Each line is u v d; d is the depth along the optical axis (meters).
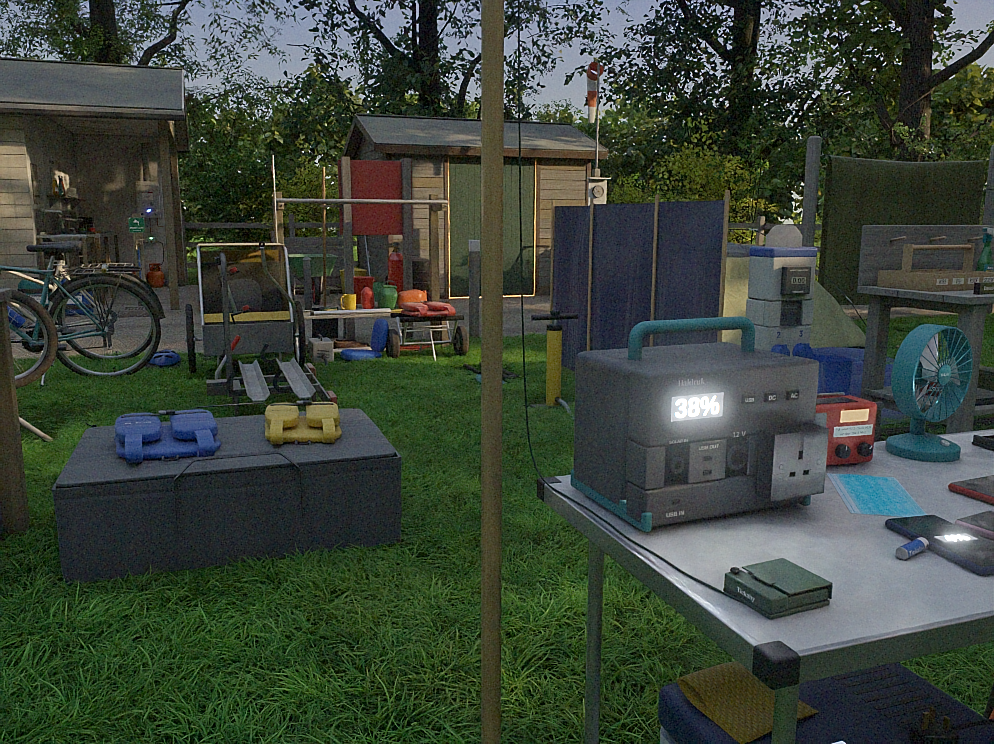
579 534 2.792
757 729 1.094
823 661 0.728
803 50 14.029
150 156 13.071
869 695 1.182
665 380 0.961
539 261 11.837
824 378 3.752
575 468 1.140
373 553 2.629
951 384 1.364
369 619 2.186
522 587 2.370
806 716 1.126
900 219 8.445
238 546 2.583
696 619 0.822
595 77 10.594
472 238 11.455
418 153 10.853
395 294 6.911
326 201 6.430
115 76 10.421
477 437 4.011
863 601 0.820
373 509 2.711
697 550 0.946
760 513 1.067
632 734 1.677
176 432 2.701
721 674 1.188
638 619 2.158
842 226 8.230
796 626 0.769
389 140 10.794
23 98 8.917
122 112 9.022
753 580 0.818
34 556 2.617
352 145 12.670
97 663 1.965
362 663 1.966
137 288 5.471
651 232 4.561
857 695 1.182
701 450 0.999
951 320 8.712
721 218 3.902
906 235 3.829
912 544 0.928
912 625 0.772
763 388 1.019
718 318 1.088
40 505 3.007
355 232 7.268
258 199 14.167
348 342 6.852
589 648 1.213
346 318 7.320
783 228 3.266
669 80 16.950
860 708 1.151
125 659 2.010
